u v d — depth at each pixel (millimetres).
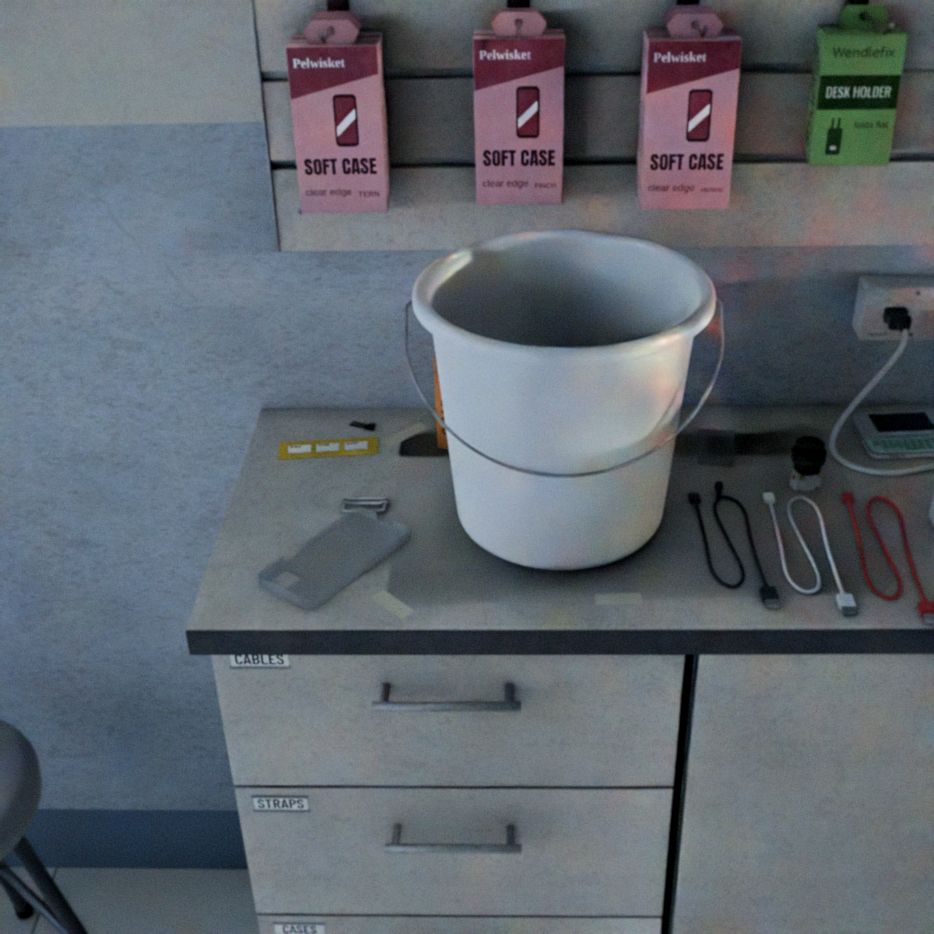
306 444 1545
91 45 1391
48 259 1528
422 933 1527
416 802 1408
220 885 2072
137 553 1758
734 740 1346
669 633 1233
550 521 1267
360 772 1386
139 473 1688
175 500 1709
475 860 1456
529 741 1355
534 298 1401
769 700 1315
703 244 1476
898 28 1308
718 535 1364
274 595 1293
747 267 1510
